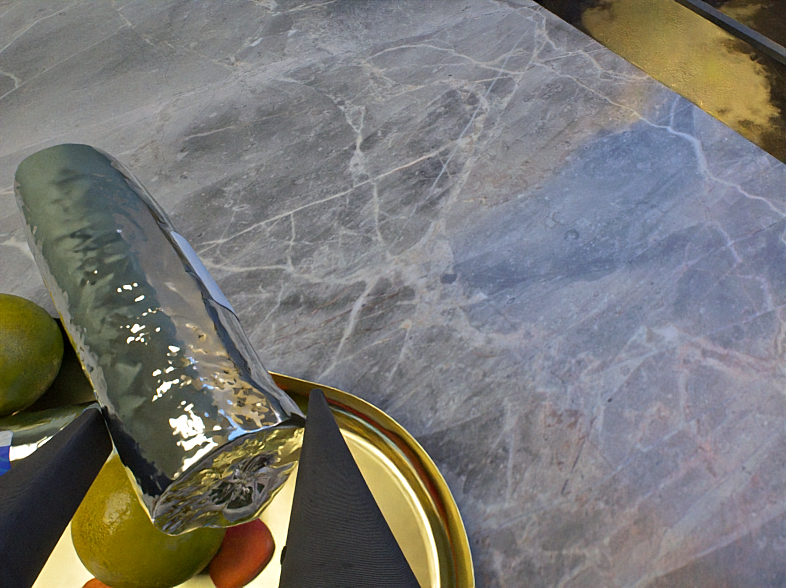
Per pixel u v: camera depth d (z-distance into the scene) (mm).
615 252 405
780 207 421
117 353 153
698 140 458
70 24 566
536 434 340
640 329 374
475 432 342
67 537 316
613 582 299
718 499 318
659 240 409
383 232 420
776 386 351
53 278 176
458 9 557
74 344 168
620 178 440
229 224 429
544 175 444
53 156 196
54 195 187
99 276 167
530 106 484
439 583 298
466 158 455
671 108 478
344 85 504
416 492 321
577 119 474
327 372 365
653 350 366
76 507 145
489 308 385
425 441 340
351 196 439
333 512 114
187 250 188
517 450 336
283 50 532
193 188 448
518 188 438
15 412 325
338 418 343
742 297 384
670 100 483
